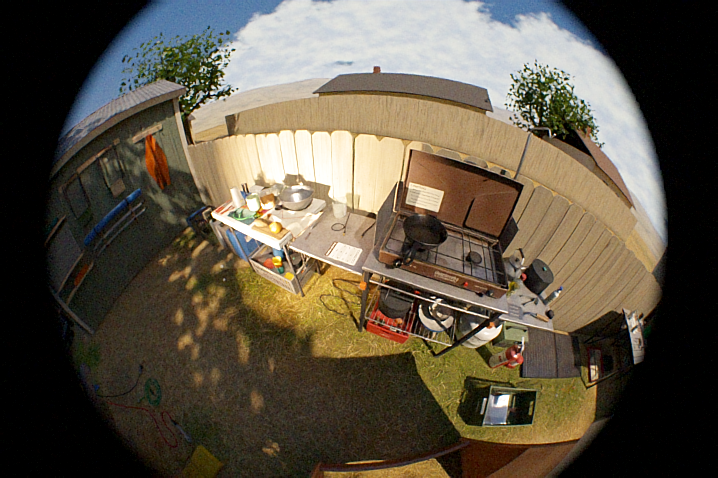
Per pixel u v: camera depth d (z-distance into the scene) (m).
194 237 1.992
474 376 0.905
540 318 0.521
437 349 1.118
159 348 0.817
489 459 0.252
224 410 0.652
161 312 1.092
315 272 1.673
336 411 0.805
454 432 0.612
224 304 1.311
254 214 1.068
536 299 0.599
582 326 0.731
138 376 0.483
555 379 0.606
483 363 0.965
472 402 0.755
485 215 0.714
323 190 1.237
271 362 1.020
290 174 1.270
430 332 1.076
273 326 1.238
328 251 0.886
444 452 0.450
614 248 0.340
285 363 1.031
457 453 0.475
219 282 1.494
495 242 0.724
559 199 0.545
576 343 0.731
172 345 0.897
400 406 0.819
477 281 0.564
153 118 1.023
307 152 1.087
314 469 0.396
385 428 0.712
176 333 0.993
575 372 0.510
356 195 1.148
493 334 0.870
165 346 0.860
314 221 1.072
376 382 0.963
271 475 0.356
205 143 1.490
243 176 1.535
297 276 1.398
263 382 0.897
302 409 0.795
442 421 0.696
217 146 1.429
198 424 0.486
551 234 0.663
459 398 0.802
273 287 1.511
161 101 0.962
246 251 1.656
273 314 1.318
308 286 1.550
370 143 0.894
